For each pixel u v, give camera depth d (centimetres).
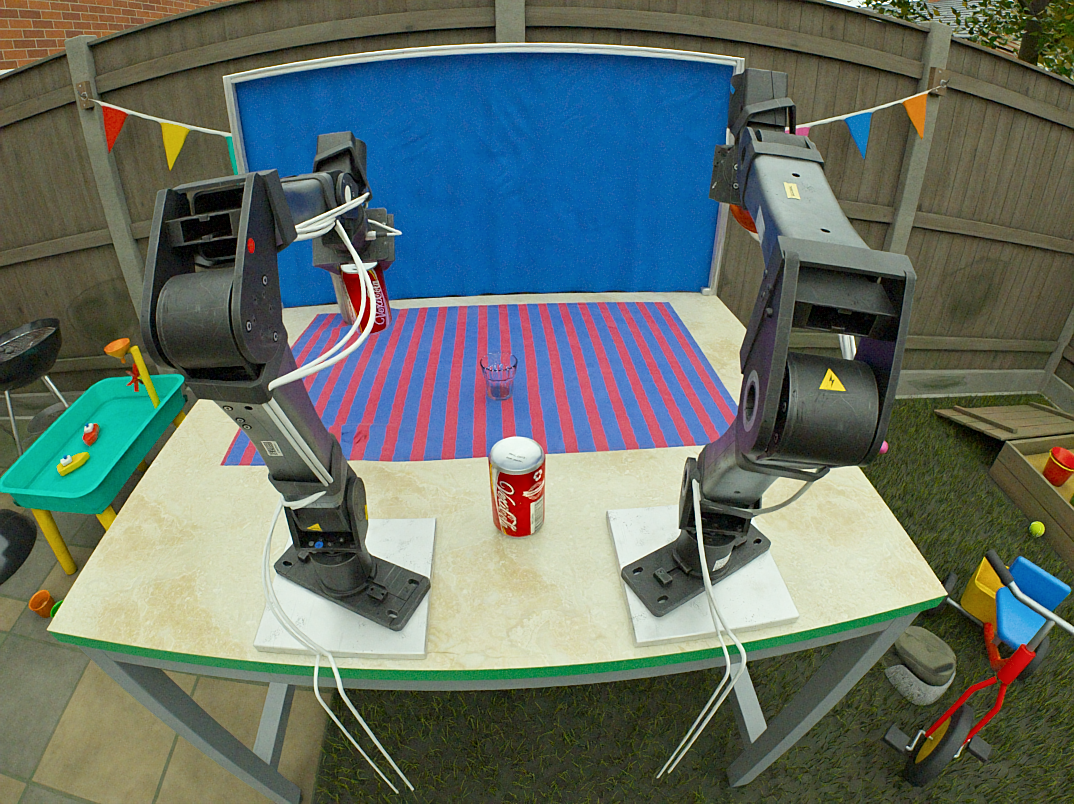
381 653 48.6
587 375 96.2
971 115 162.7
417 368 98.8
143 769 96.8
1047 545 150.4
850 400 25.2
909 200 182.2
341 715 115.9
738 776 96.4
